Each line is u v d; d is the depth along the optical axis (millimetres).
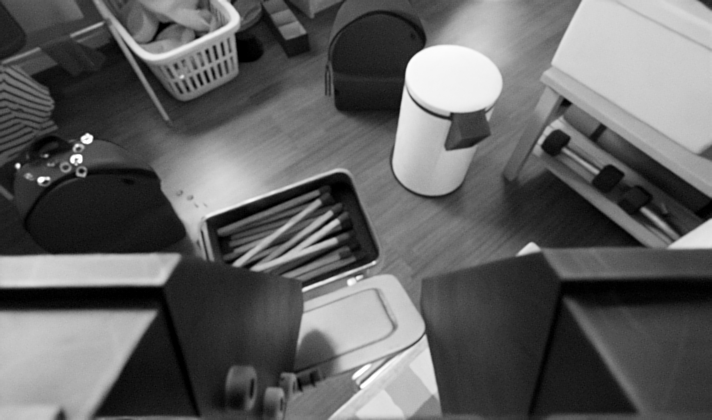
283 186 1455
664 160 966
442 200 1429
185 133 1576
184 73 1535
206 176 1475
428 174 1321
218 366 54
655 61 906
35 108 1294
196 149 1537
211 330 51
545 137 1333
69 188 978
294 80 1726
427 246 1340
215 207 1410
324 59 1793
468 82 1109
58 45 1245
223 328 56
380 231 1366
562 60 1075
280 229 175
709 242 686
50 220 1005
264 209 186
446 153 1219
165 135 1571
